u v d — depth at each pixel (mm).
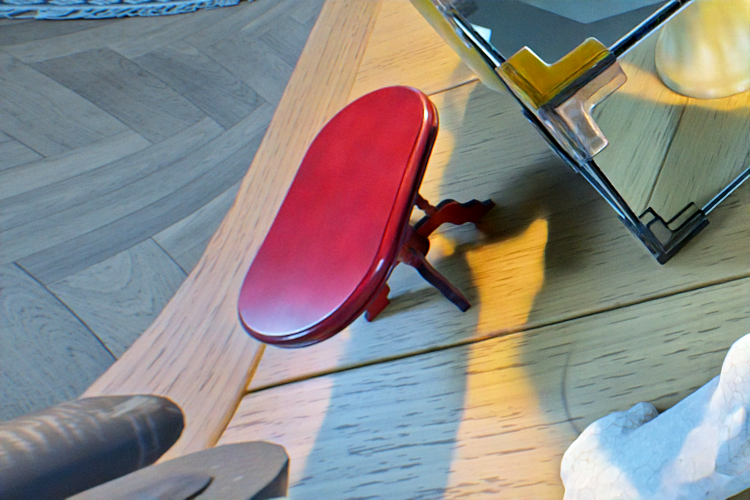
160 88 1997
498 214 302
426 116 259
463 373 256
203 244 1511
